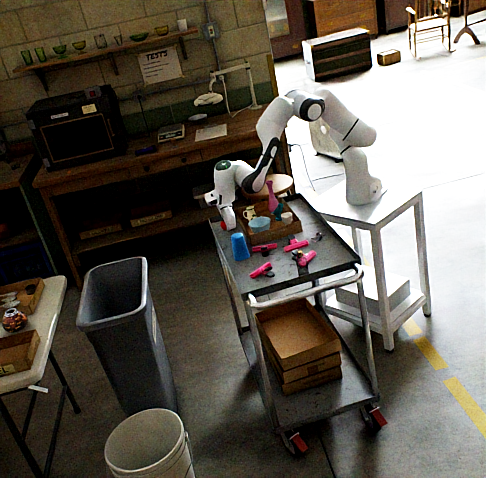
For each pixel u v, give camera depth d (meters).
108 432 2.810
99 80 4.155
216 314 3.525
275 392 2.562
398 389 2.676
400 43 9.629
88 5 3.951
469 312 3.071
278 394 2.548
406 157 5.168
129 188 4.516
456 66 7.580
